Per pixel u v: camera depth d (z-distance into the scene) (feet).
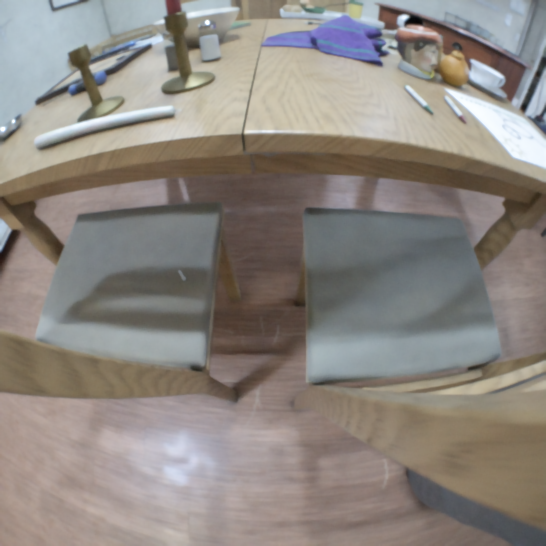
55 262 1.919
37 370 0.314
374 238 1.725
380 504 1.826
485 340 1.292
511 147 0.815
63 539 1.299
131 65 1.520
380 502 1.840
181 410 2.509
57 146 0.884
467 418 0.176
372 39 1.381
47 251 1.778
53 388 0.344
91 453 2.130
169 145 0.794
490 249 1.617
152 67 1.361
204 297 1.546
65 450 2.088
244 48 1.432
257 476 2.126
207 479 2.099
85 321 1.463
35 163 0.839
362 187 4.126
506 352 2.544
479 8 4.271
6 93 3.253
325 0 3.298
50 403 2.400
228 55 1.333
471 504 0.890
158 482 2.039
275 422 2.442
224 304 3.157
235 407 2.535
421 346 1.327
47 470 1.868
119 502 1.828
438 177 1.109
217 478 2.109
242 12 2.948
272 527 1.781
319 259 1.653
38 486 1.688
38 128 1.101
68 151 0.835
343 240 1.722
